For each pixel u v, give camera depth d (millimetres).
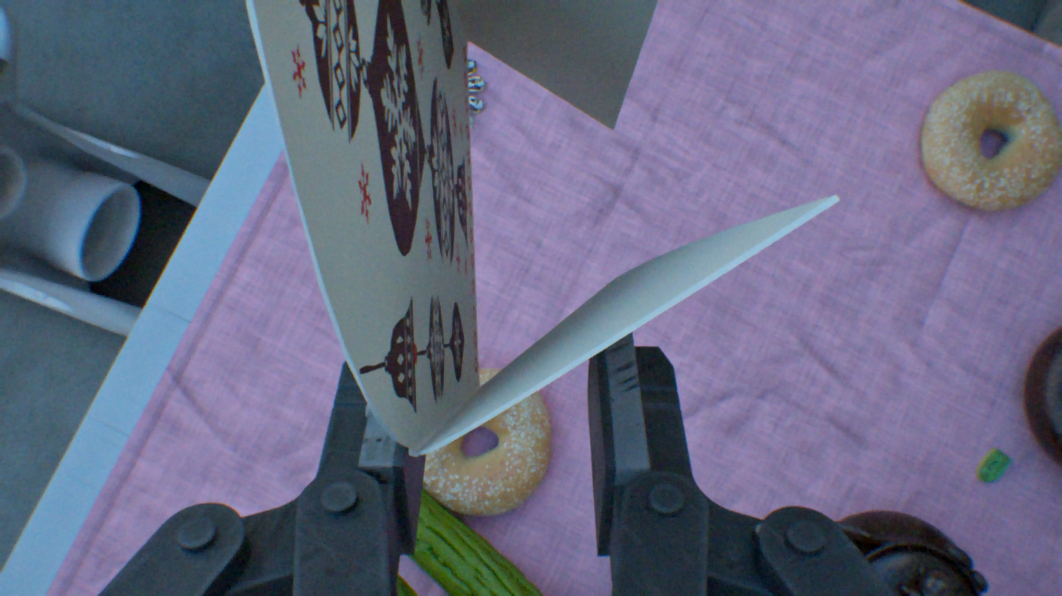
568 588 529
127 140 1439
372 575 117
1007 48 570
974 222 557
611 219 555
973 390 545
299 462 536
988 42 570
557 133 560
